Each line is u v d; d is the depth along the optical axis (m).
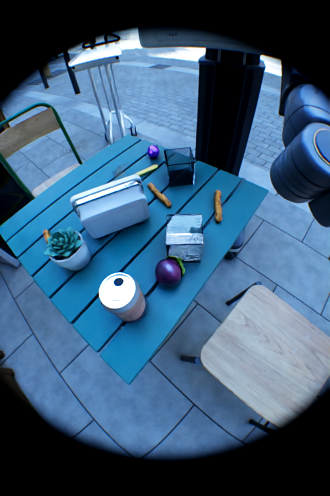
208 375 0.891
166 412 0.815
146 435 0.761
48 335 1.031
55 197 0.584
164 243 0.467
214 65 0.669
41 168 1.923
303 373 0.501
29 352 0.980
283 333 0.571
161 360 0.942
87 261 0.440
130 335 0.360
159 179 0.594
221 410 0.803
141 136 2.095
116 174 0.621
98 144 2.074
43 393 0.864
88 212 0.403
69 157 1.982
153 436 0.758
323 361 0.510
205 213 0.509
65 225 0.519
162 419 0.799
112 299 0.288
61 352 0.980
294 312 0.602
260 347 0.556
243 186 0.555
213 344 0.572
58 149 2.102
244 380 0.512
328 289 1.064
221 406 0.812
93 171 0.640
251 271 1.168
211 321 1.030
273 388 0.491
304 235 1.279
